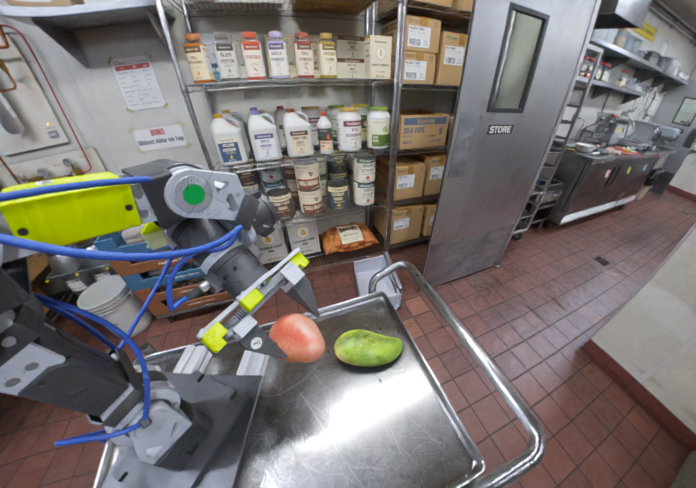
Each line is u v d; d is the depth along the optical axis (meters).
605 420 0.998
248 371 0.410
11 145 0.975
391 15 1.309
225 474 0.275
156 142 1.313
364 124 1.566
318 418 0.377
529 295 1.729
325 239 1.936
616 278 1.858
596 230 2.534
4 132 0.934
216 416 0.328
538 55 0.974
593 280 1.847
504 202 1.524
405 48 1.189
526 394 1.146
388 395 0.409
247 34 0.908
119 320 1.289
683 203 3.348
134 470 0.258
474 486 0.277
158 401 0.234
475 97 0.995
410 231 2.019
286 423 0.369
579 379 1.186
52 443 0.852
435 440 0.349
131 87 1.115
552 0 0.839
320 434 0.357
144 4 0.789
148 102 1.187
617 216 2.845
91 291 1.289
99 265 1.369
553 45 0.972
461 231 1.525
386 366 0.454
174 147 1.371
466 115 1.032
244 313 0.270
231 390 0.362
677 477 0.731
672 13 2.156
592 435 0.952
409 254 2.158
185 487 0.252
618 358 1.132
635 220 2.764
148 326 1.470
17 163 1.032
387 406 0.393
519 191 1.518
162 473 0.261
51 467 0.781
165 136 1.316
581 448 0.915
